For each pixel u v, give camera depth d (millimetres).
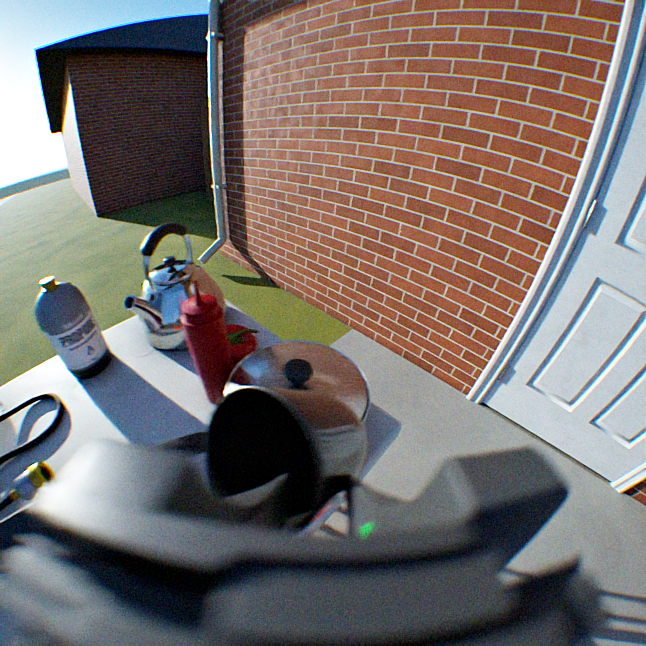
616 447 806
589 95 453
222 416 148
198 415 384
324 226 1507
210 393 380
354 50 857
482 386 1241
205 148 3791
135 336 508
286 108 1252
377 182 1159
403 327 1457
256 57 1168
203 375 355
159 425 359
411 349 1484
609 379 771
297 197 1535
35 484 217
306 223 1589
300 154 1361
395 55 777
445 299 1208
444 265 1136
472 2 493
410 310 1376
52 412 334
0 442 264
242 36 1131
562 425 993
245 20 1050
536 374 1027
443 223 1048
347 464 128
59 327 324
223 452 151
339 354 375
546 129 604
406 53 748
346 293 1636
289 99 1207
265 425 181
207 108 3289
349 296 1630
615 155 489
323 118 1152
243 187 1828
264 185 1673
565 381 925
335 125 1134
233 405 149
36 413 324
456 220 1003
